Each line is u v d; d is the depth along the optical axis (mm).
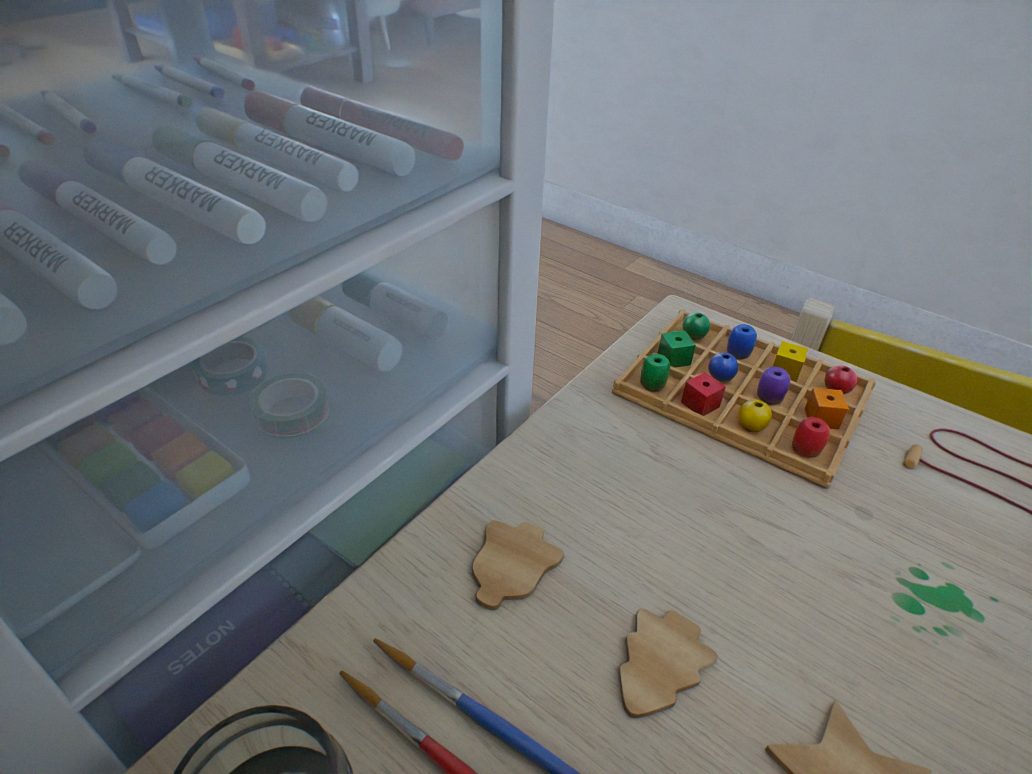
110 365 270
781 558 439
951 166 1303
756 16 1381
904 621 407
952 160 1297
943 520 467
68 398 254
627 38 1570
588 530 452
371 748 344
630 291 1689
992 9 1153
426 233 371
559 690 369
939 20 1204
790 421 526
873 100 1328
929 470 503
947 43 1213
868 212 1436
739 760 345
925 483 493
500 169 416
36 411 249
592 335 1542
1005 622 409
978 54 1194
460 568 427
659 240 1779
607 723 357
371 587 415
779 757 341
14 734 292
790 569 433
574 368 1449
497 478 485
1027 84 1174
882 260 1466
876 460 509
